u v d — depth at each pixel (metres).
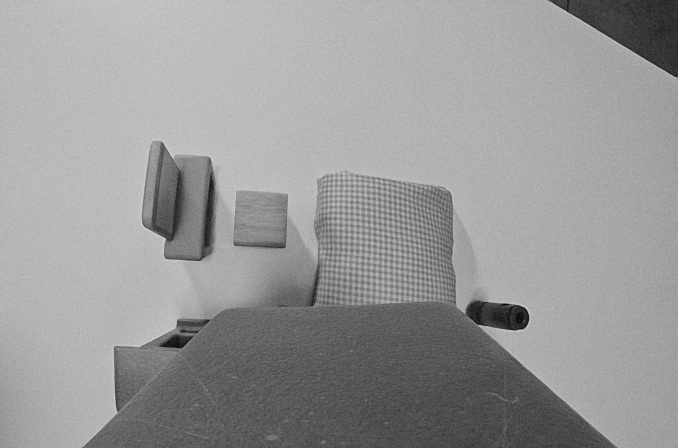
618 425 0.322
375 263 0.238
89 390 0.217
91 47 0.242
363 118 0.289
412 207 0.254
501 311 0.244
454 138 0.308
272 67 0.276
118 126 0.242
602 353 0.325
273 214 0.233
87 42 0.241
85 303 0.223
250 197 0.230
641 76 0.394
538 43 0.353
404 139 0.296
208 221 0.241
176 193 0.207
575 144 0.347
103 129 0.238
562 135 0.343
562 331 0.315
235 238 0.225
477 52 0.329
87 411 0.215
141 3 0.255
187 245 0.208
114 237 0.233
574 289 0.324
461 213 0.301
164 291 0.238
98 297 0.226
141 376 0.132
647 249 0.359
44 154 0.226
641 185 0.368
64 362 0.215
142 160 0.244
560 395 0.307
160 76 0.253
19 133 0.223
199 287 0.244
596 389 0.319
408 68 0.306
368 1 0.306
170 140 0.250
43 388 0.209
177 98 0.255
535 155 0.330
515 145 0.325
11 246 0.214
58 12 0.238
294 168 0.271
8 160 0.219
